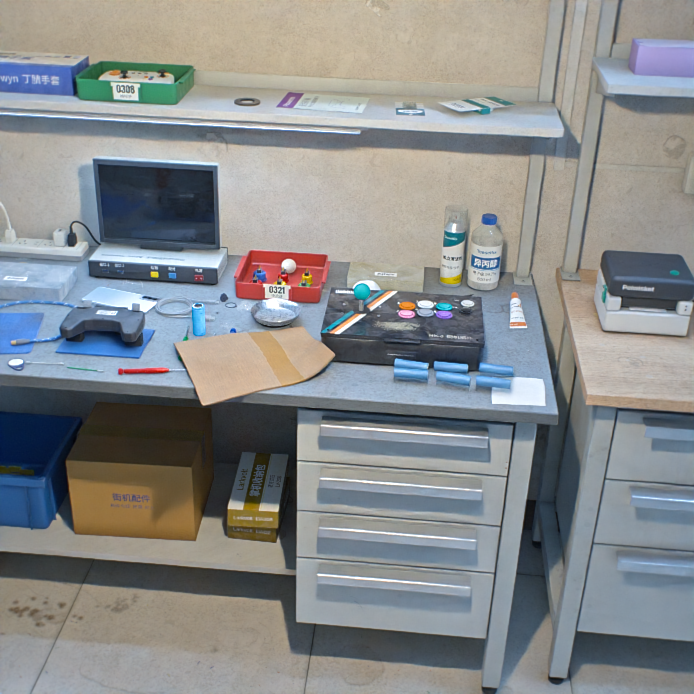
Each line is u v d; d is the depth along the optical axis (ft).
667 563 6.686
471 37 7.035
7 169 7.838
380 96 7.060
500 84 7.171
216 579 8.331
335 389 6.153
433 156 7.469
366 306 6.687
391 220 7.743
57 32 7.290
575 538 6.759
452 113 6.716
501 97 7.052
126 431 7.914
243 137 7.536
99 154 7.708
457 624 7.030
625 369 6.345
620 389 6.122
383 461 6.425
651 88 6.181
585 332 6.783
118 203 7.437
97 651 7.593
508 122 6.558
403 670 7.510
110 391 6.193
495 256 7.352
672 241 7.614
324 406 6.100
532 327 6.971
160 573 8.377
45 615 7.913
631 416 6.277
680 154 7.292
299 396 6.082
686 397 6.060
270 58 7.235
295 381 6.194
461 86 7.041
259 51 7.218
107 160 7.276
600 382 6.190
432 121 6.530
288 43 7.172
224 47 7.228
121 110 6.663
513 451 6.286
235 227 7.893
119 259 7.443
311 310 7.110
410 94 7.101
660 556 6.747
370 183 7.616
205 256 7.538
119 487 7.645
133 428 7.954
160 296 7.242
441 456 6.365
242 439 8.861
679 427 6.178
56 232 7.689
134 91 6.656
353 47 7.143
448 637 7.822
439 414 6.051
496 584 6.812
